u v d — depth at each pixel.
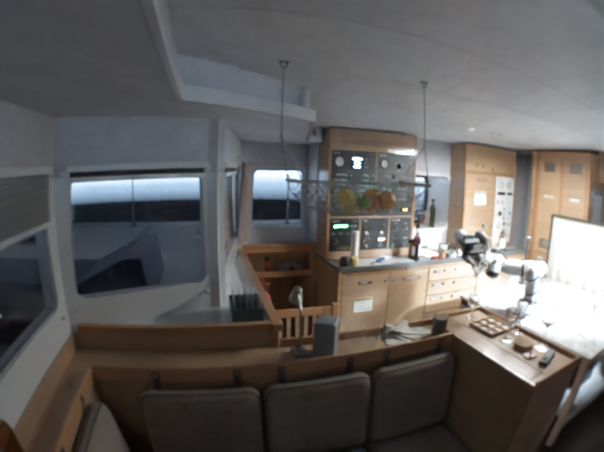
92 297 1.271
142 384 1.133
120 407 1.117
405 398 1.345
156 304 1.458
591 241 2.369
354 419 1.283
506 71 1.030
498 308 2.240
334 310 2.613
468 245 1.889
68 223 1.168
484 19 0.672
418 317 2.881
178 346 1.346
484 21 0.683
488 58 0.943
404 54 1.043
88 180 1.182
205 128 1.508
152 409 1.063
